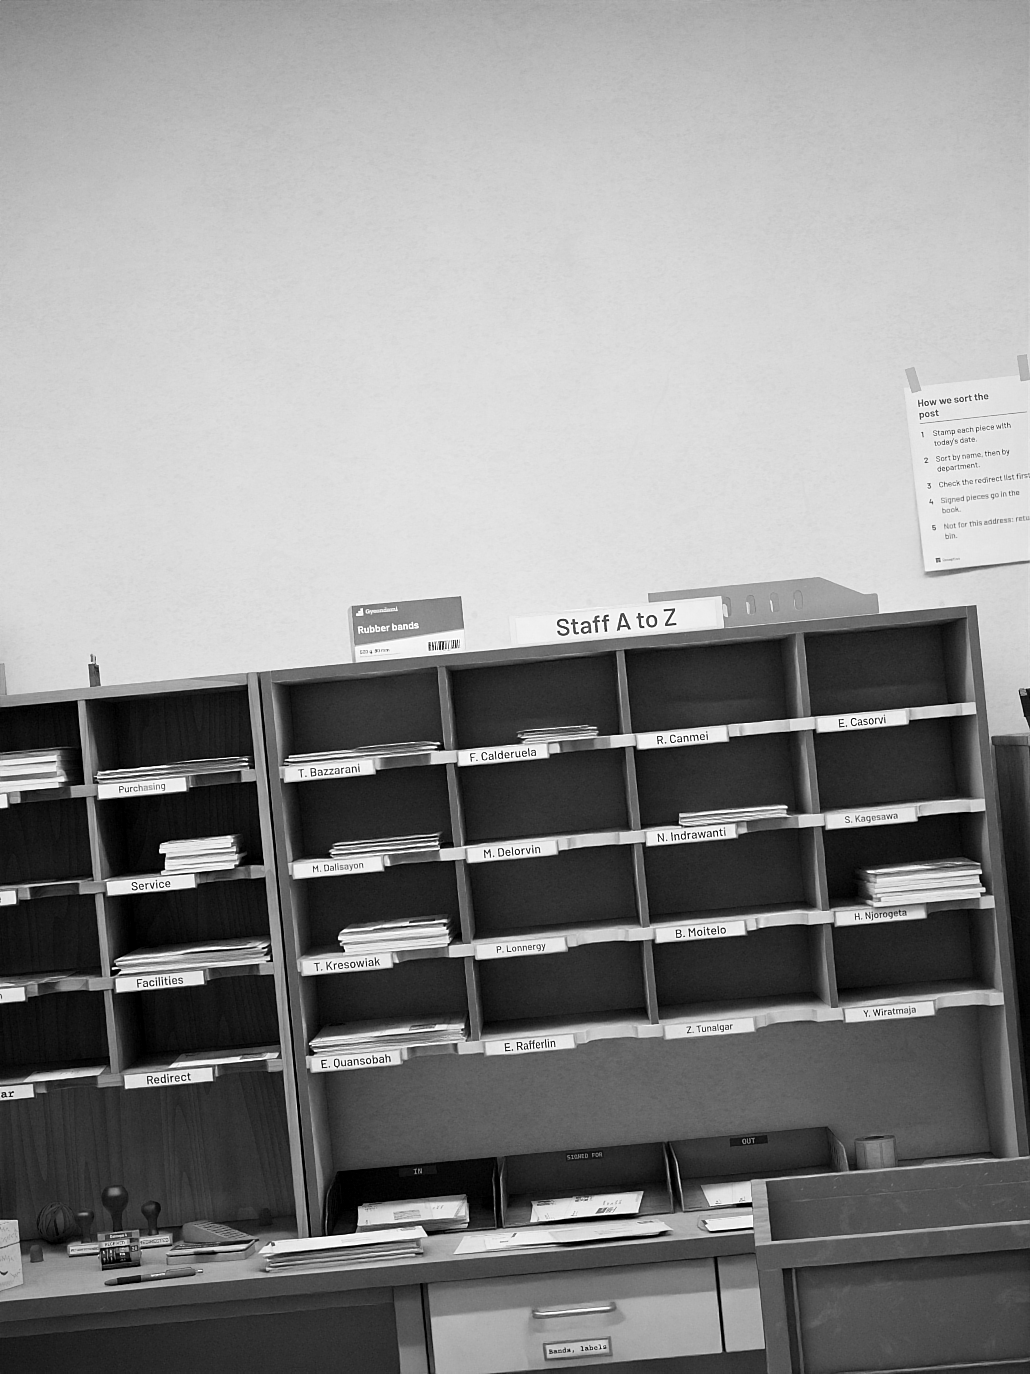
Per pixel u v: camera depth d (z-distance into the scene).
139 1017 5.225
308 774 4.929
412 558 5.296
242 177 5.309
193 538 5.302
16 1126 5.269
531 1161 5.246
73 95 5.315
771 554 5.288
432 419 5.299
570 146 5.302
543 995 5.260
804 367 5.292
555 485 5.295
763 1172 5.224
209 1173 5.264
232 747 5.272
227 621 5.299
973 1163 3.133
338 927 5.266
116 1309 4.655
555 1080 5.258
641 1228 4.718
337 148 5.307
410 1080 5.261
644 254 5.298
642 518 5.292
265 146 5.309
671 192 5.299
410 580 5.296
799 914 4.955
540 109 5.304
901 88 5.296
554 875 5.262
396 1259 4.703
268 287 5.306
